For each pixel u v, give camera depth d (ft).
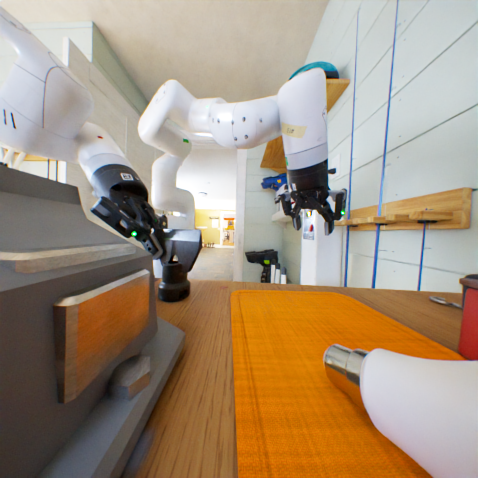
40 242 0.222
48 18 3.495
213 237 32.029
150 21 3.483
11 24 0.574
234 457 0.208
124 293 0.252
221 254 22.330
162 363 0.295
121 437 0.190
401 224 1.488
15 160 3.600
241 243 5.687
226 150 8.856
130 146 4.262
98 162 0.812
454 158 1.184
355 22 2.310
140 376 0.239
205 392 0.291
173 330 0.388
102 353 0.214
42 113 0.681
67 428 0.182
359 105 2.171
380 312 0.627
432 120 1.330
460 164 1.150
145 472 0.193
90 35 3.507
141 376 0.240
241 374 0.318
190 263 0.648
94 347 0.201
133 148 4.377
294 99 0.779
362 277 2.013
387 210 1.634
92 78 3.165
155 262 1.690
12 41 0.572
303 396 0.279
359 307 0.639
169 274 0.659
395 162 1.636
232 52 4.026
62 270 0.193
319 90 0.752
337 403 0.269
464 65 1.148
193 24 3.508
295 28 3.513
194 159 10.109
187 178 13.819
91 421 0.200
